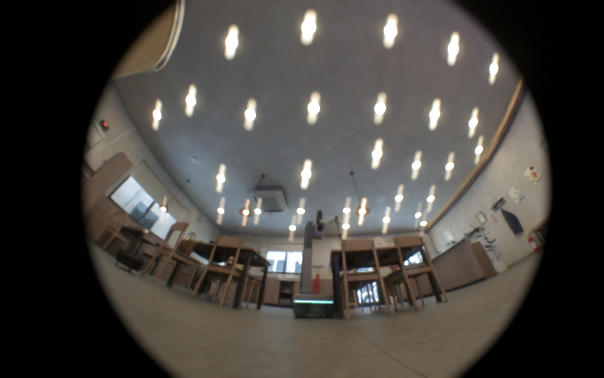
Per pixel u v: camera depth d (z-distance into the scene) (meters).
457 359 0.093
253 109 2.214
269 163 3.083
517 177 1.715
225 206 4.358
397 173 3.209
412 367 0.125
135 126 2.047
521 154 1.553
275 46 1.525
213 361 0.130
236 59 1.601
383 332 0.418
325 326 0.681
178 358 0.095
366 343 0.313
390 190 3.650
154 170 2.784
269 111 2.254
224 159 2.985
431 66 1.537
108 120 1.314
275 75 1.833
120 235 1.275
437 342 0.188
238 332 0.357
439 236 4.548
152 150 2.644
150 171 2.652
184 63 1.473
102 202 1.361
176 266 1.373
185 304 0.563
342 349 0.280
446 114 2.063
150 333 0.115
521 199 1.613
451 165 2.915
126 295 0.209
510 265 1.667
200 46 1.347
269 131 2.531
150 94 1.677
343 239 1.972
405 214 4.516
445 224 4.281
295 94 2.057
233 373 0.115
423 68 1.590
